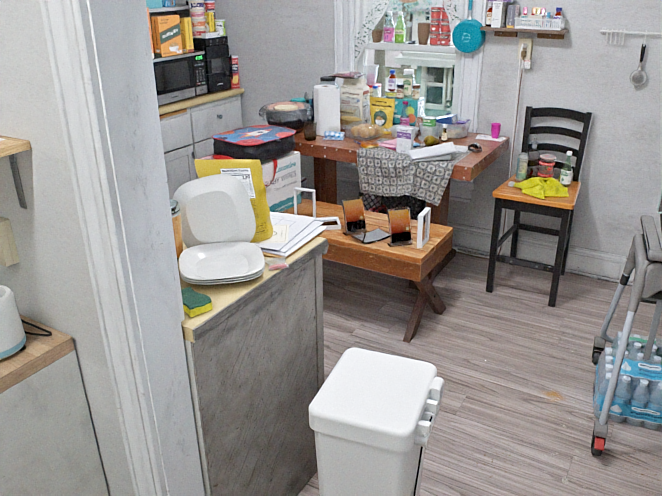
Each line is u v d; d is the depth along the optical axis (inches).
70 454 60.98
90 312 55.65
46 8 42.97
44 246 55.65
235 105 174.38
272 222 79.22
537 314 128.45
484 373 109.74
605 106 129.70
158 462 58.37
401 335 121.65
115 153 46.31
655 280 84.25
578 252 143.45
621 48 124.08
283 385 74.58
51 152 49.96
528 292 137.33
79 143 46.55
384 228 123.44
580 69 129.58
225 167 71.00
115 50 44.35
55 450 59.20
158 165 50.46
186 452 61.62
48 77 46.73
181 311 56.98
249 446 70.47
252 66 172.75
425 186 123.67
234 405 66.03
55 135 48.87
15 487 55.84
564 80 132.05
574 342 118.50
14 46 47.53
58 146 49.18
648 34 120.66
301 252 72.32
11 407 53.88
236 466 68.86
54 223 53.46
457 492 84.44
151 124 48.88
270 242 73.20
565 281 142.00
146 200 50.09
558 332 121.90
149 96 48.09
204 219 70.66
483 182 150.19
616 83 126.96
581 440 93.46
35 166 51.85
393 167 125.86
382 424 63.62
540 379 107.85
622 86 126.58
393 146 130.86
